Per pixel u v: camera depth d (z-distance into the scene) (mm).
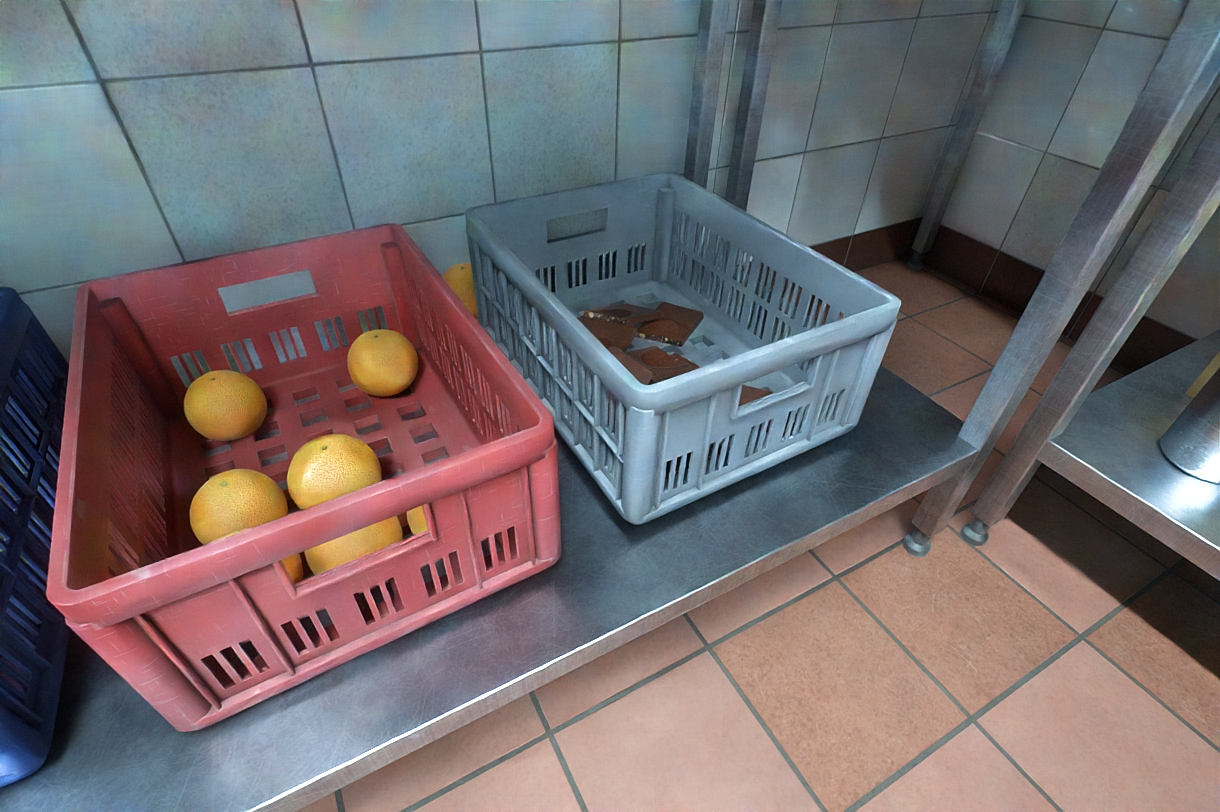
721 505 607
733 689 668
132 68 622
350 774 430
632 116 919
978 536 818
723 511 601
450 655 482
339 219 802
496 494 452
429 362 751
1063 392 661
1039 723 649
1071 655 708
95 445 439
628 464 524
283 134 717
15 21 565
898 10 1043
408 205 835
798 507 607
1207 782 609
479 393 578
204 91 660
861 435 691
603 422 561
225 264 618
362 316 853
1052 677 687
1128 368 1149
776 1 859
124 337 594
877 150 1217
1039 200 1195
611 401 530
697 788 594
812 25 980
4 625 406
